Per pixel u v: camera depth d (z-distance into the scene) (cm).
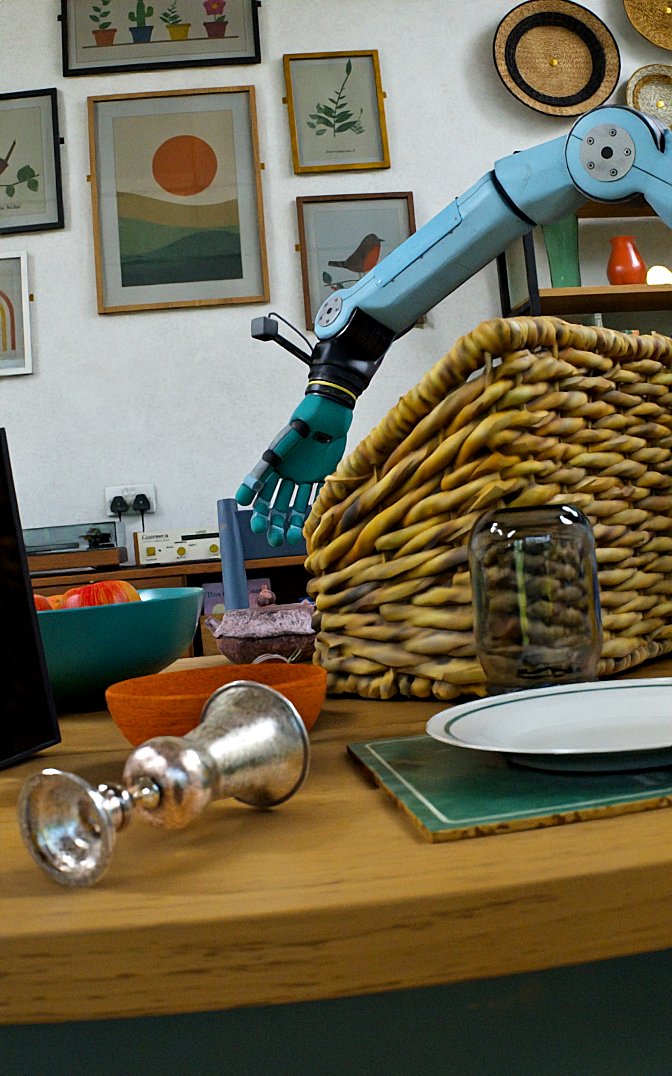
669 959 49.1
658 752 53.2
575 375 85.3
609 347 88.9
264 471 137.2
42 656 74.7
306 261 364.5
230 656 116.9
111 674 91.9
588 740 60.4
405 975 41.4
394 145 369.6
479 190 127.0
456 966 41.6
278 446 137.0
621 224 377.5
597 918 42.2
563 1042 48.6
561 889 42.0
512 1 373.8
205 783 50.1
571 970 48.6
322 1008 47.5
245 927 40.8
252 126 362.6
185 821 50.0
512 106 373.7
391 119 369.5
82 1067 46.4
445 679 82.7
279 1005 47.3
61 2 356.0
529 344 81.3
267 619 115.0
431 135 370.9
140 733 61.3
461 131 371.9
